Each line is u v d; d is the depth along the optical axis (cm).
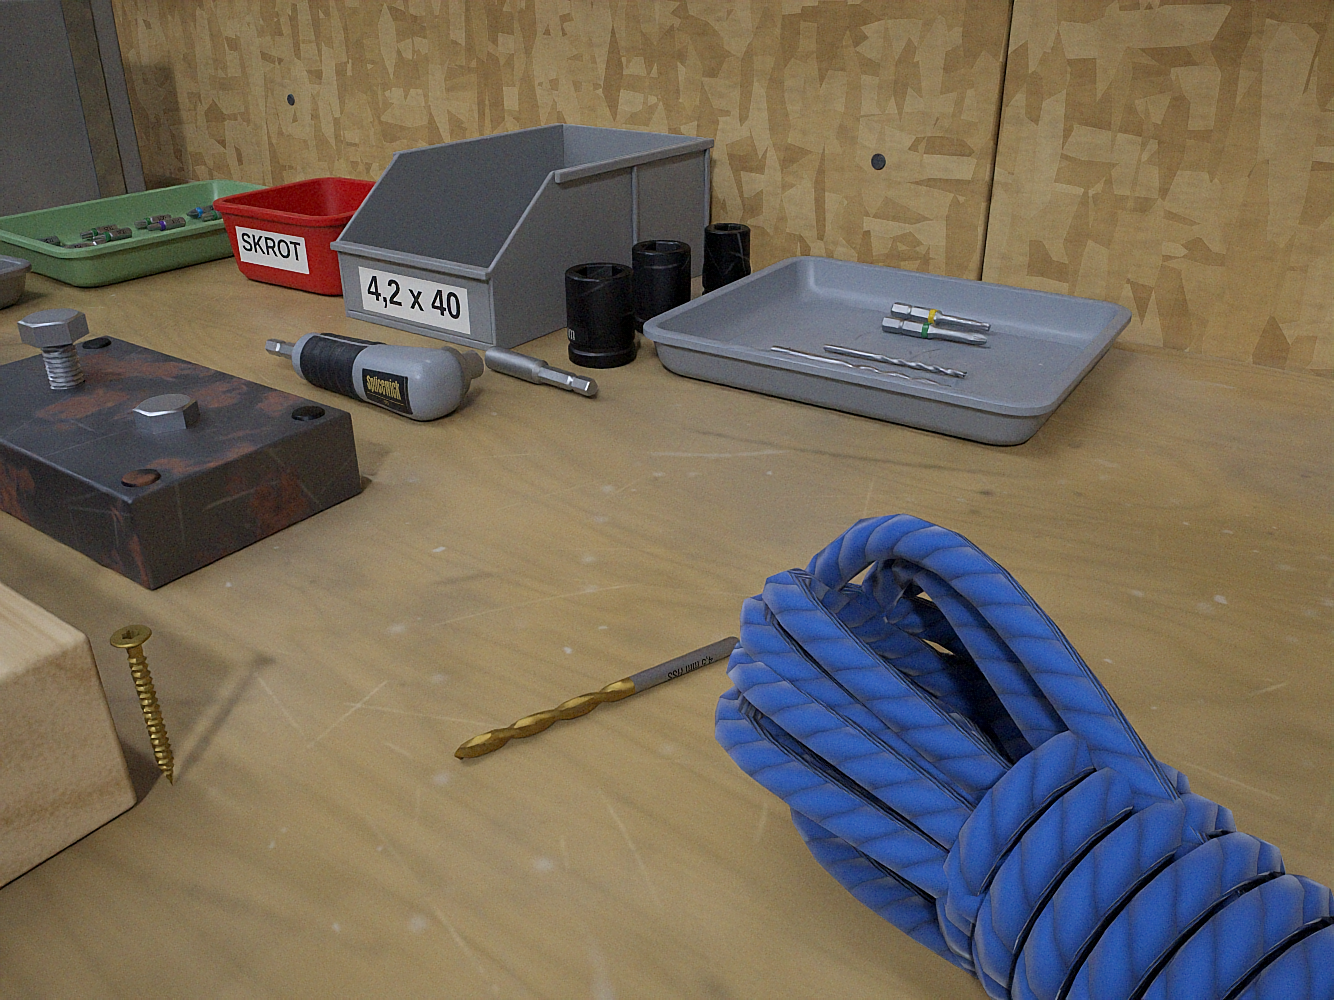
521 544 33.9
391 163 54.9
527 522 35.3
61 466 31.9
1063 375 41.3
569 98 65.8
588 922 20.6
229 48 82.0
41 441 33.6
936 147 54.2
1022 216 53.1
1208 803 15.4
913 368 47.5
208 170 89.2
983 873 15.9
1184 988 13.1
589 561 33.0
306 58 77.6
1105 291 52.2
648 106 62.9
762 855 22.2
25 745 20.7
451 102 71.3
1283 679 27.5
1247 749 25.1
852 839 17.3
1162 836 14.7
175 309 56.7
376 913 20.8
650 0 60.2
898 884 19.3
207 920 20.6
